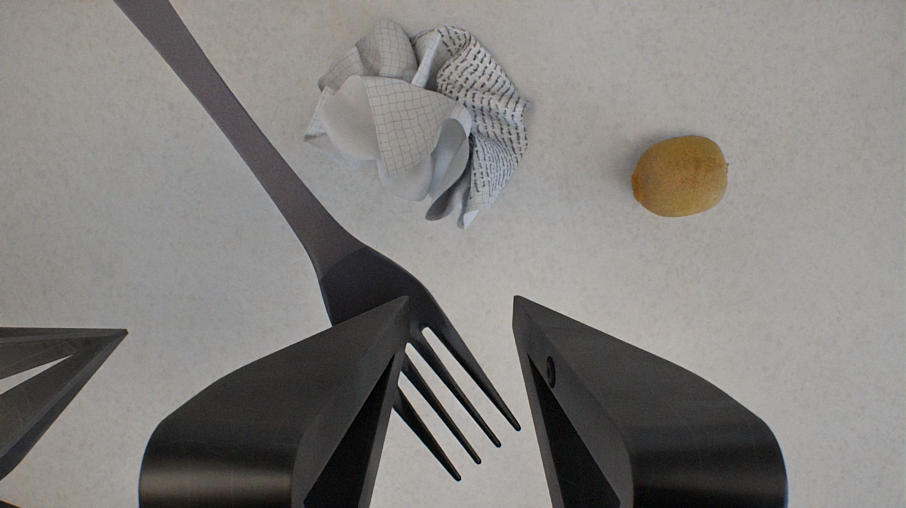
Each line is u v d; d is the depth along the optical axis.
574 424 0.093
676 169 0.324
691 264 0.372
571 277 0.376
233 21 0.363
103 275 0.386
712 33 0.355
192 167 0.375
